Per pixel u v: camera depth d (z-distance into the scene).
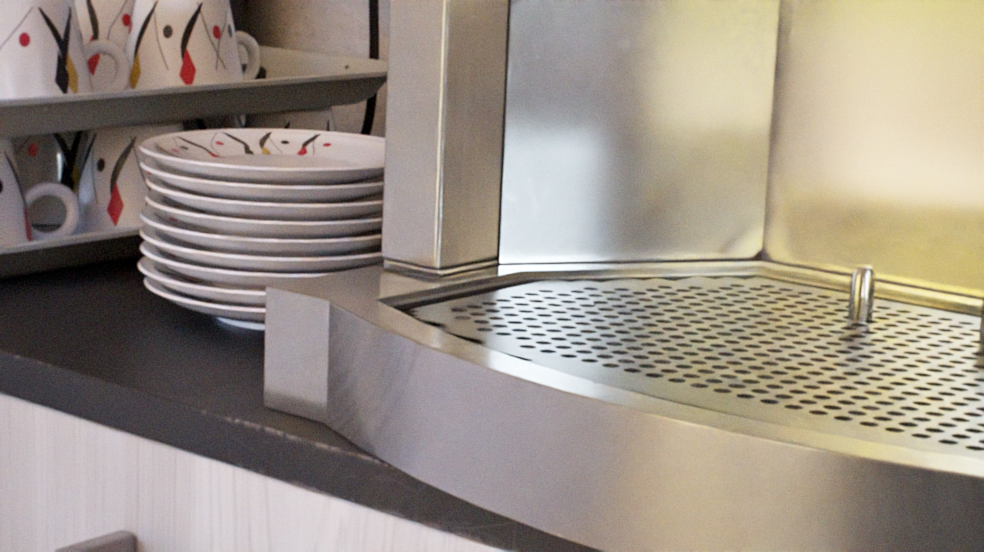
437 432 0.640
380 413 0.669
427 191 0.750
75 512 0.787
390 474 0.669
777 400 0.603
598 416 0.584
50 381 0.780
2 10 0.945
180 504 0.746
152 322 0.858
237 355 0.807
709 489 0.563
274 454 0.704
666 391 0.608
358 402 0.683
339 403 0.698
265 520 0.717
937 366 0.655
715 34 0.790
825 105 0.788
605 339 0.673
